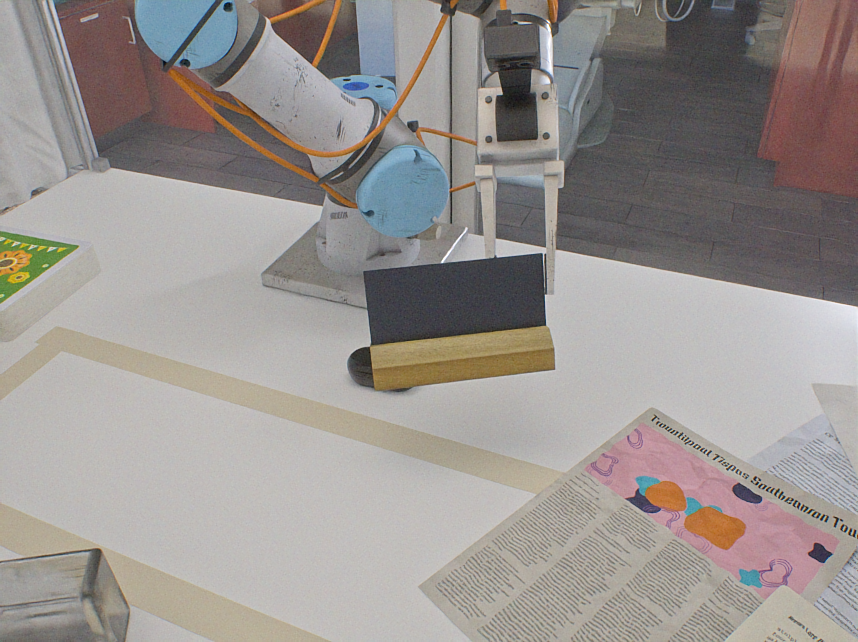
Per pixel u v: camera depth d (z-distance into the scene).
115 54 2.831
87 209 1.055
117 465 0.656
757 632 0.517
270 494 0.628
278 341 0.800
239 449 0.671
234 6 0.565
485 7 0.639
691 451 0.661
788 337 0.795
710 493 0.621
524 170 0.632
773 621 0.524
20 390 0.739
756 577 0.554
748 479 0.632
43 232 1.003
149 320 0.834
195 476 0.645
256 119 0.655
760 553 0.571
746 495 0.618
